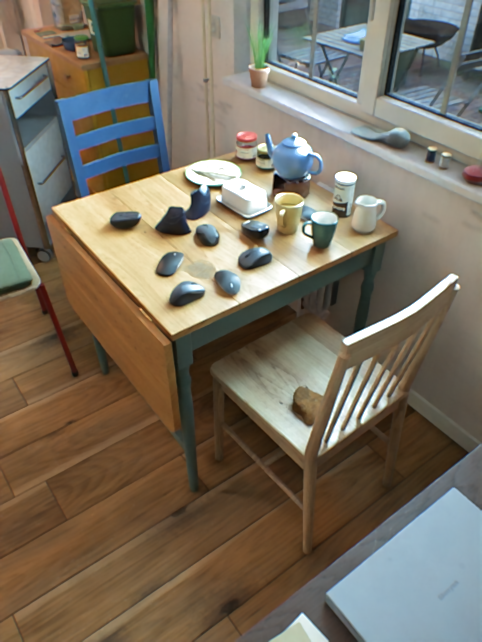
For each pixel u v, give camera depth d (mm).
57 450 1951
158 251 1567
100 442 1978
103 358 2170
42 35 2896
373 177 1825
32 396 2140
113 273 1487
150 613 1539
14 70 2408
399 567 860
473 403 1860
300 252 1567
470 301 1701
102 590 1586
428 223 1714
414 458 1935
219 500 1807
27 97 2424
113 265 1513
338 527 1738
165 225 1617
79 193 2120
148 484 1850
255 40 2016
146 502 1799
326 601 838
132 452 1947
